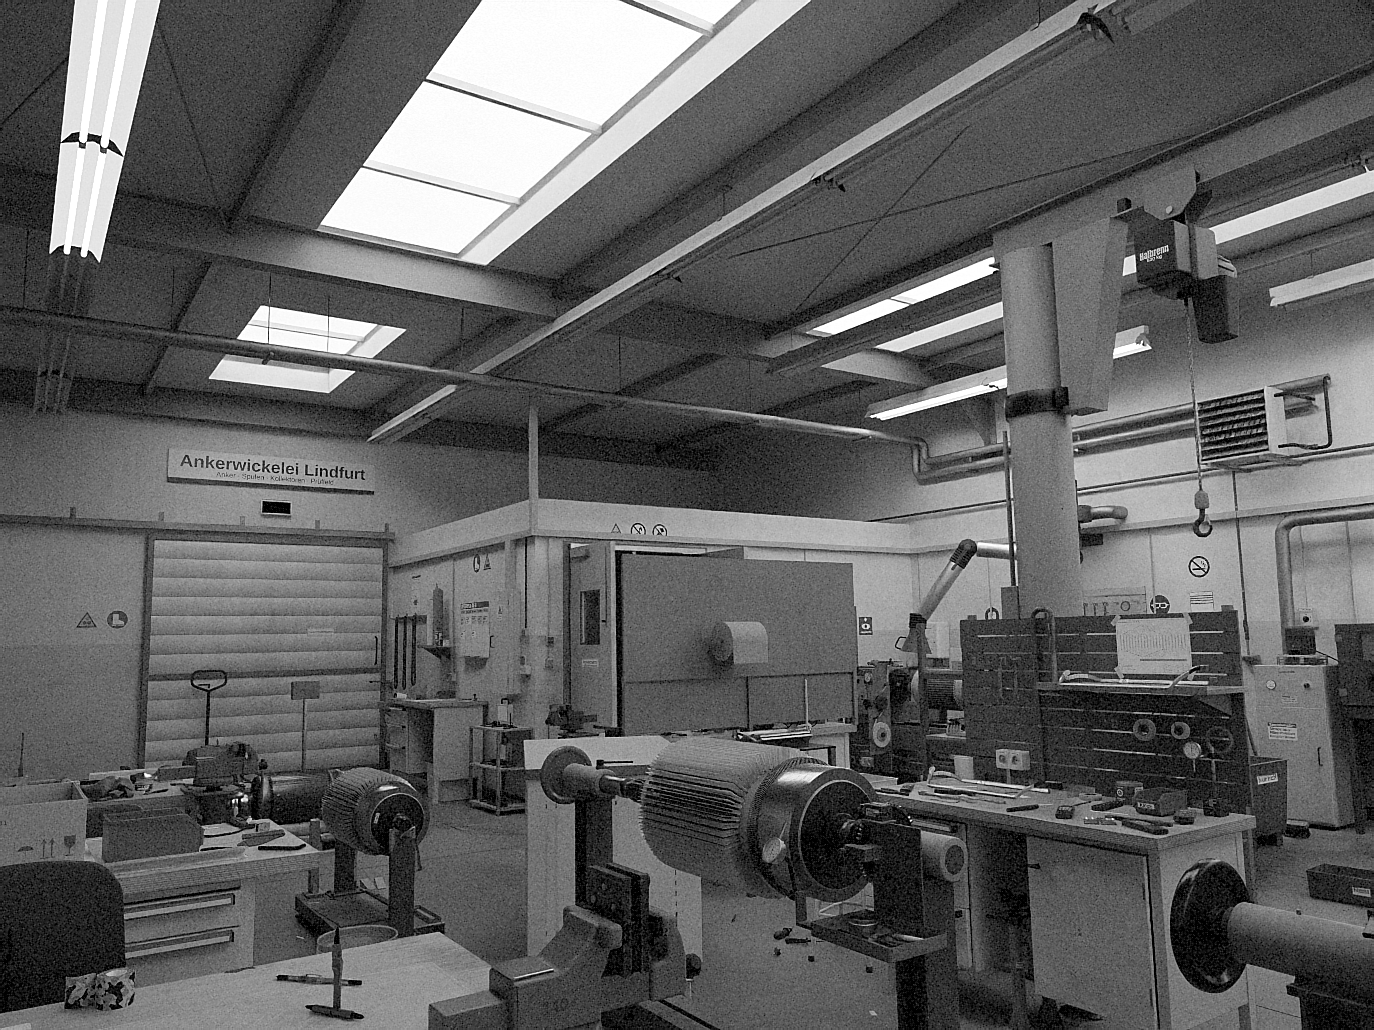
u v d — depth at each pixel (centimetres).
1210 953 160.1
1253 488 820.1
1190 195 395.1
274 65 473.5
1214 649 355.0
